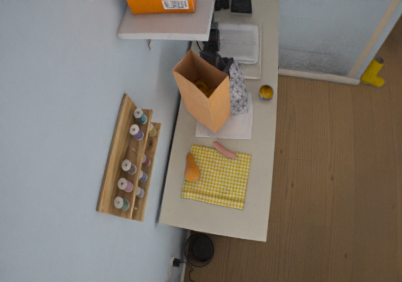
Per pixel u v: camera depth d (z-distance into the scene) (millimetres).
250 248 1748
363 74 1963
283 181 1868
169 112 1123
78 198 522
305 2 1437
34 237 389
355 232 1664
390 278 1508
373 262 1571
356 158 1835
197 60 967
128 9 631
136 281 886
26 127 363
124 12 633
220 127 1140
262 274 1677
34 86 371
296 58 1938
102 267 636
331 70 1963
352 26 1497
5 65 307
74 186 505
